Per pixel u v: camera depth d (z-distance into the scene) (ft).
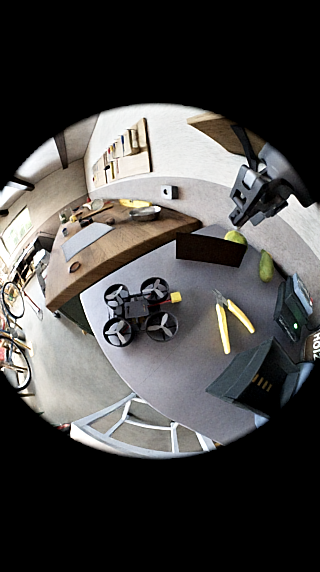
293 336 0.232
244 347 0.483
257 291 0.713
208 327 0.621
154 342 0.600
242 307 0.660
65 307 1.103
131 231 1.474
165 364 0.515
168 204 1.935
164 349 0.571
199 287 0.797
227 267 0.892
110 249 1.263
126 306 0.668
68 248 1.475
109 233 1.525
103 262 1.141
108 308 0.746
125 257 1.273
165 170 1.339
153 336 0.623
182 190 1.467
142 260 0.999
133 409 1.617
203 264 0.926
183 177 1.239
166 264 0.950
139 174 1.835
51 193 3.974
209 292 0.766
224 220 1.268
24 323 3.076
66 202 6.220
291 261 0.534
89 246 1.384
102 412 0.498
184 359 0.523
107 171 2.504
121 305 0.692
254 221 0.394
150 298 0.746
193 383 0.415
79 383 2.014
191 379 0.436
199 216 1.589
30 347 2.141
